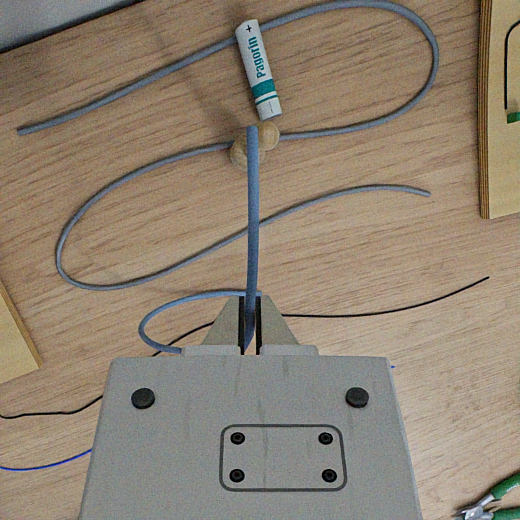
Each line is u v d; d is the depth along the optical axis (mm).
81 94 249
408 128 280
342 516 102
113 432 113
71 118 253
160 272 313
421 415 410
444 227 319
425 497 465
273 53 249
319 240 316
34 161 265
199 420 115
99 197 280
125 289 319
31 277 304
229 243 310
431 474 449
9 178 268
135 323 334
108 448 111
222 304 334
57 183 274
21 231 286
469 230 322
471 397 405
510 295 354
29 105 248
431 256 331
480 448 439
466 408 411
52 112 252
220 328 156
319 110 269
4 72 239
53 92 246
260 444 111
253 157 136
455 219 317
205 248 310
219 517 102
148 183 282
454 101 273
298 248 318
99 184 278
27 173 268
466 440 432
